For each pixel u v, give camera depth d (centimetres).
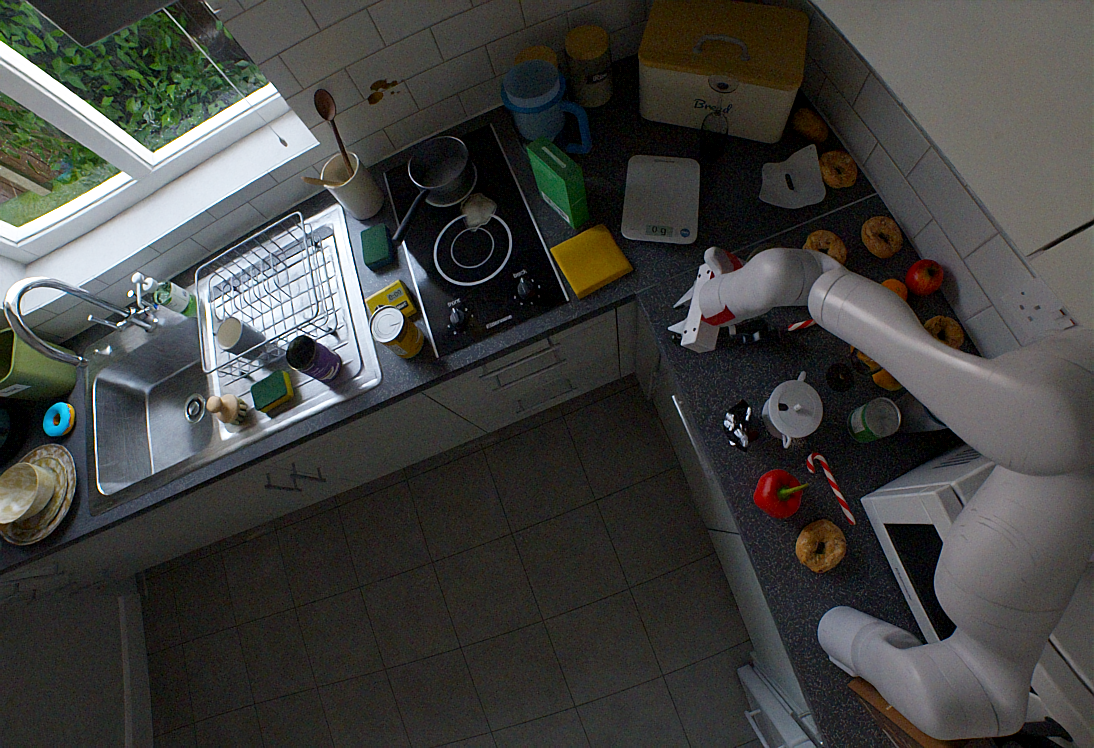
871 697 68.7
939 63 42.8
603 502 180.3
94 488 114.1
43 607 167.6
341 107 105.0
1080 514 34.7
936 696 48.2
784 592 82.6
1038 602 37.0
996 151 40.9
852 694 75.6
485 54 106.6
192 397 135.8
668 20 98.0
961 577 40.7
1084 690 51.6
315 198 124.8
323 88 98.7
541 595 175.0
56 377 120.0
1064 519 35.2
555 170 93.3
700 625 162.8
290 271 120.2
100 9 39.8
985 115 40.6
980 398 32.9
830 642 73.6
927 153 81.7
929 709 48.2
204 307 122.2
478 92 116.1
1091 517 34.4
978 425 33.6
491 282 108.0
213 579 197.7
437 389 122.6
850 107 96.2
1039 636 39.2
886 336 42.5
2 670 153.6
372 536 191.2
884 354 43.0
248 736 176.7
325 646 182.2
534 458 188.8
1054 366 29.7
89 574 163.8
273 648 185.2
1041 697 54.7
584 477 183.8
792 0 97.8
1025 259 71.2
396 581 184.9
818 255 57.5
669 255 103.4
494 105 121.8
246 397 112.9
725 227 103.0
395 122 115.1
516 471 188.7
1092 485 33.7
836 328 49.7
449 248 112.2
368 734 170.1
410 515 190.9
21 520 113.5
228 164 116.2
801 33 91.7
